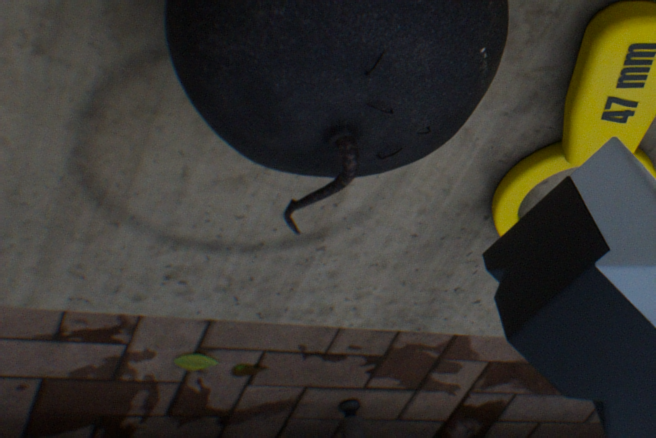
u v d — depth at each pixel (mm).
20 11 290
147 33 306
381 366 1974
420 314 440
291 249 389
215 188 357
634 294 71
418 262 415
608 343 74
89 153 332
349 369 1950
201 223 367
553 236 79
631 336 74
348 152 259
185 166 346
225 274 390
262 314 412
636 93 357
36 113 315
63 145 327
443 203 393
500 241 84
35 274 364
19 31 294
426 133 277
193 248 375
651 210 72
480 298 443
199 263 382
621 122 365
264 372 1886
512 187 385
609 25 336
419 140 283
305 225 382
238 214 369
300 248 390
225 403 1925
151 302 390
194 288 391
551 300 72
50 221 348
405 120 272
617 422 76
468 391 2124
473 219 405
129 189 347
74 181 338
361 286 416
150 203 354
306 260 396
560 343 73
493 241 418
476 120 367
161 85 320
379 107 264
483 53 278
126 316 1681
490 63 283
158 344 1752
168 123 331
